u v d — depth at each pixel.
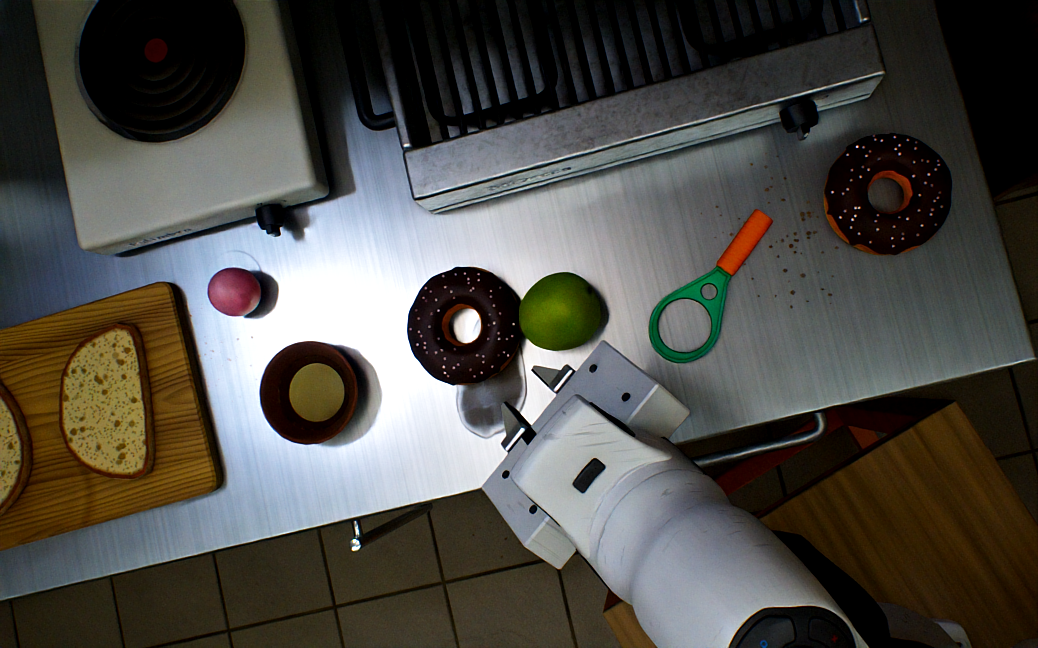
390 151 0.980
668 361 0.930
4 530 0.983
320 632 1.869
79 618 1.932
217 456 0.976
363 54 0.990
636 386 0.684
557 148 0.872
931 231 0.875
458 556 1.845
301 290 0.982
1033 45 1.071
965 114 0.911
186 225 0.948
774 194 0.928
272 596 1.886
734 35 0.913
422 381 0.960
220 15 0.934
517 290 0.954
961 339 0.898
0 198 1.031
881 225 0.873
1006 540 1.054
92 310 0.987
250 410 0.980
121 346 0.967
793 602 0.505
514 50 0.939
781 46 0.855
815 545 1.078
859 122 0.923
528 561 1.828
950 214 0.907
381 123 0.914
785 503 1.086
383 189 0.978
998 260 0.898
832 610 0.510
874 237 0.876
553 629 1.813
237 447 0.979
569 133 0.871
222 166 0.935
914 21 0.923
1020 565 1.050
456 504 1.852
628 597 0.588
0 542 0.983
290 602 1.880
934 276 0.905
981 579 1.054
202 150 0.939
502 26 0.943
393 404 0.962
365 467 0.961
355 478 0.961
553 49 0.935
